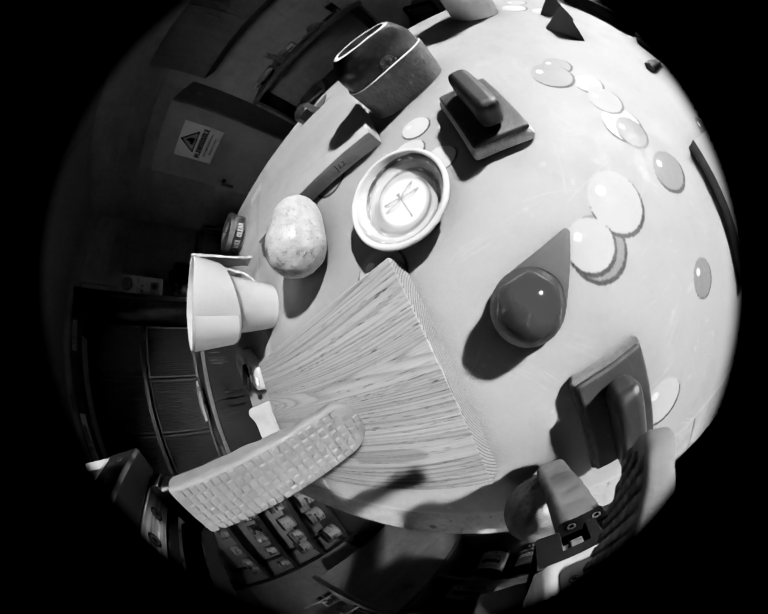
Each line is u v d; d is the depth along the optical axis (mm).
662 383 50
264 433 341
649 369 63
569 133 105
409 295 162
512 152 136
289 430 54
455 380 145
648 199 67
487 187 149
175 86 548
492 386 136
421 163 168
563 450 92
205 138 909
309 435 56
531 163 127
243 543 603
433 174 163
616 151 80
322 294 247
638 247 78
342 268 231
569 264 106
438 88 177
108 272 858
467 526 115
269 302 294
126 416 527
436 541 660
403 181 184
